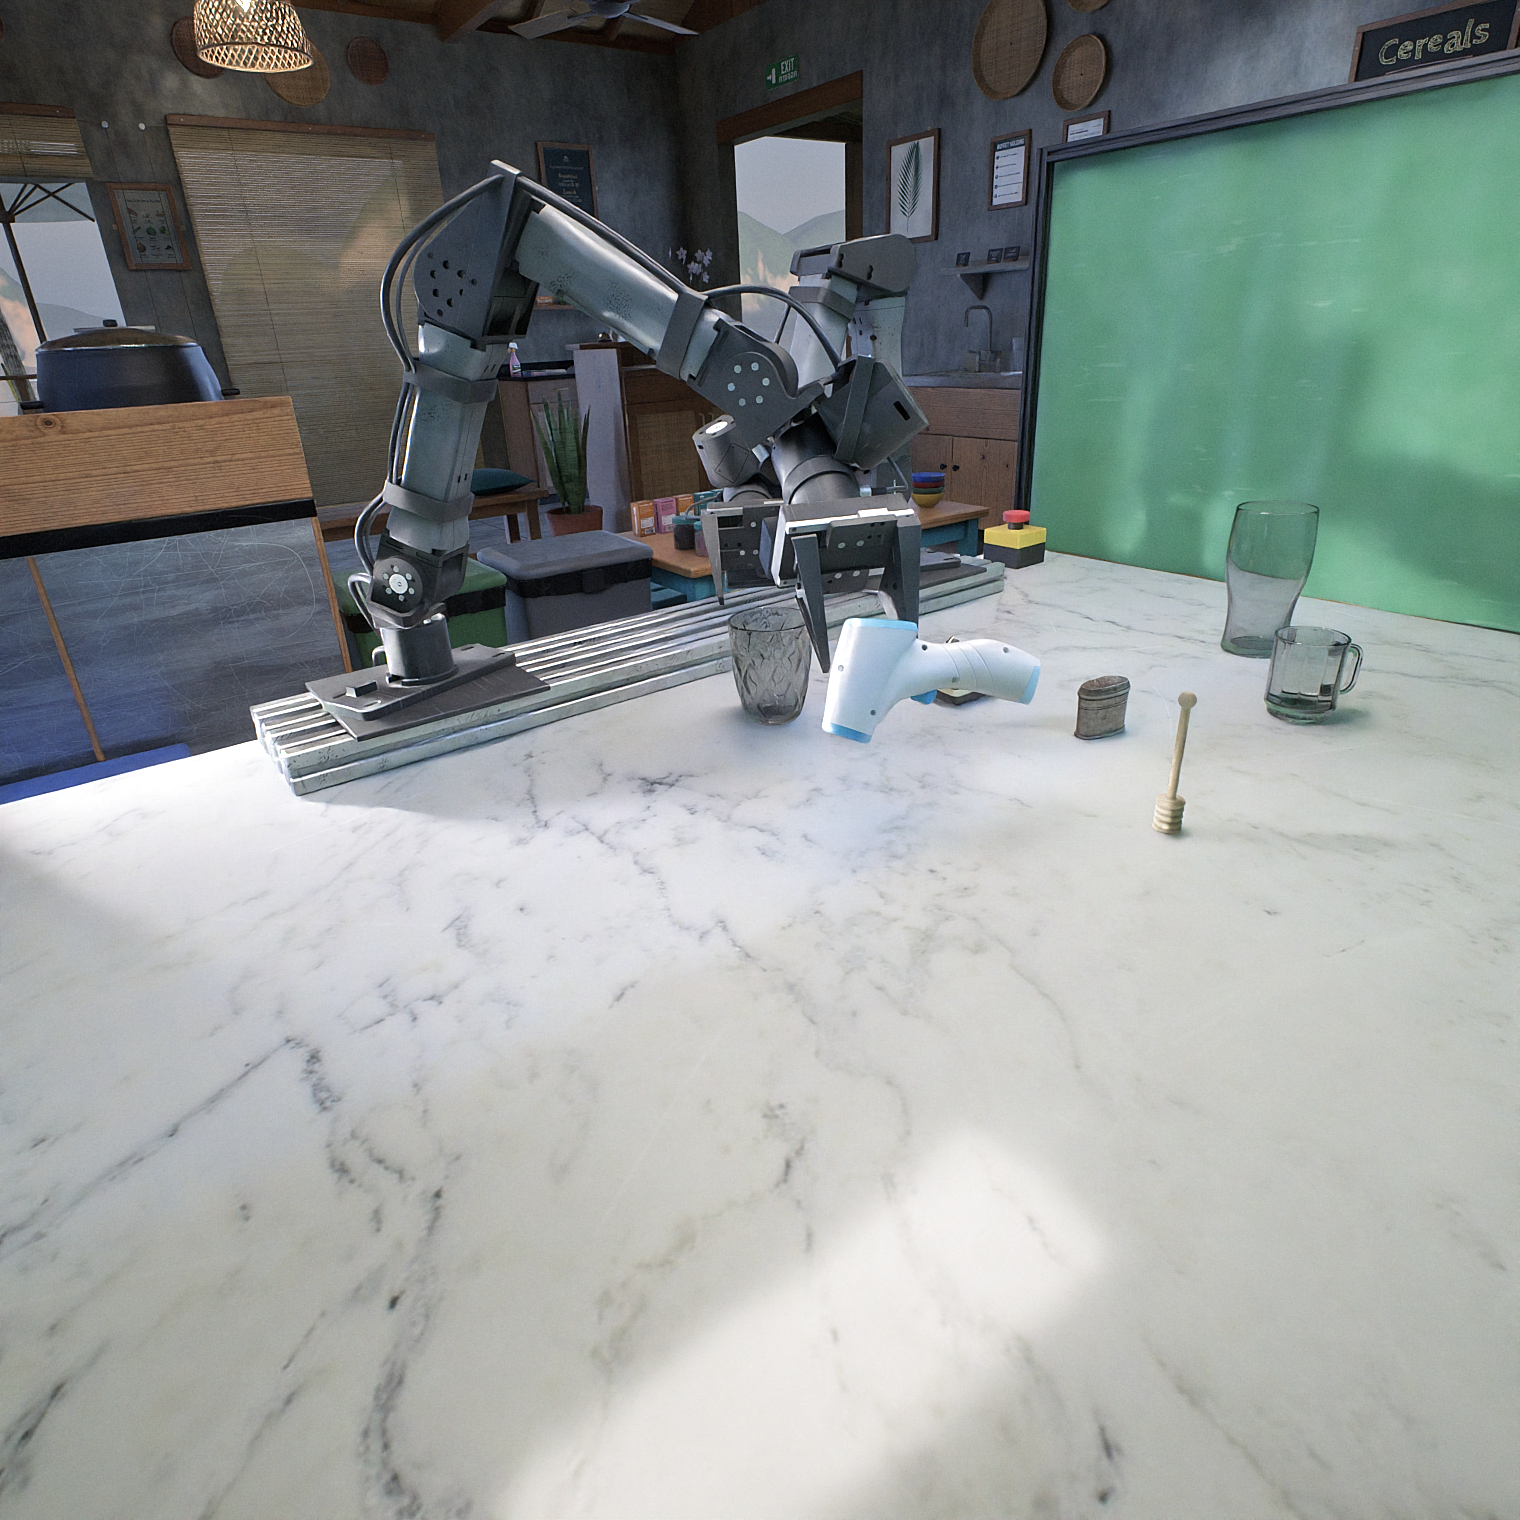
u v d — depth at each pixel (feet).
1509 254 3.233
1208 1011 1.706
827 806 2.497
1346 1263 1.248
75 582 5.763
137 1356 1.206
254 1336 1.223
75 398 5.870
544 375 21.844
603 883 2.196
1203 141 3.916
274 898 2.201
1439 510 3.595
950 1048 1.649
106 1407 1.149
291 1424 1.121
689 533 8.964
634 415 15.461
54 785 5.701
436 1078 1.638
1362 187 3.525
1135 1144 1.441
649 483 16.014
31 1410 1.150
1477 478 3.477
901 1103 1.538
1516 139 3.140
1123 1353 1.153
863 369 2.323
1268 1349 1.150
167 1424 1.127
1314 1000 1.720
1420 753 2.628
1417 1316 1.179
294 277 19.591
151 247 18.216
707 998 1.802
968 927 1.974
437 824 2.503
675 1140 1.489
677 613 3.795
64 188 22.117
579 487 15.968
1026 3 15.303
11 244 21.832
